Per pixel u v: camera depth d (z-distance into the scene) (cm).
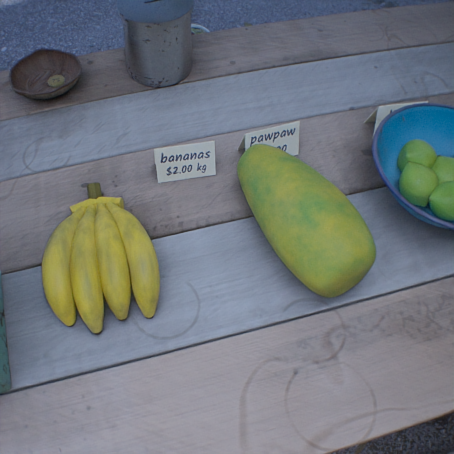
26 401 49.1
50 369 50.8
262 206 53.2
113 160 64.5
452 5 83.0
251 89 71.1
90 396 49.4
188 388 49.8
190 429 47.8
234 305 54.2
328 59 74.7
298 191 49.9
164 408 48.8
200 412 48.6
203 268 56.5
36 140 66.5
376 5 239.1
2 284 55.7
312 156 64.7
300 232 48.6
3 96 71.0
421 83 72.1
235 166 63.9
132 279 50.9
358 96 70.5
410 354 51.2
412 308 53.9
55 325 53.2
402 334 52.4
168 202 61.1
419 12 81.5
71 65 71.3
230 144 65.8
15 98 70.7
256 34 77.6
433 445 135.5
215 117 68.3
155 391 49.6
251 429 47.7
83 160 64.6
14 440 47.2
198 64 73.9
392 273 56.0
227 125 67.5
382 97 70.4
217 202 61.1
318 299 54.5
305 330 52.7
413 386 49.6
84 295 49.4
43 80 71.3
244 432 47.6
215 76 72.7
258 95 70.4
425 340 52.0
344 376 50.2
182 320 53.4
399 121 60.4
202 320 53.4
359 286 55.3
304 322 53.2
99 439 47.3
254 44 76.3
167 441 47.2
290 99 70.0
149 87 71.5
